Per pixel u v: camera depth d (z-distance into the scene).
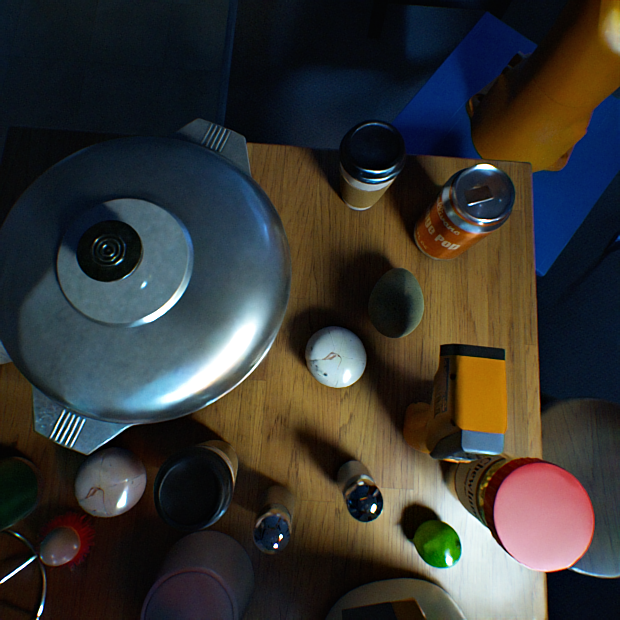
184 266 0.300
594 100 0.477
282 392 0.432
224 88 1.540
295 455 0.421
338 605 0.380
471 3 1.422
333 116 1.535
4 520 0.349
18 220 0.313
